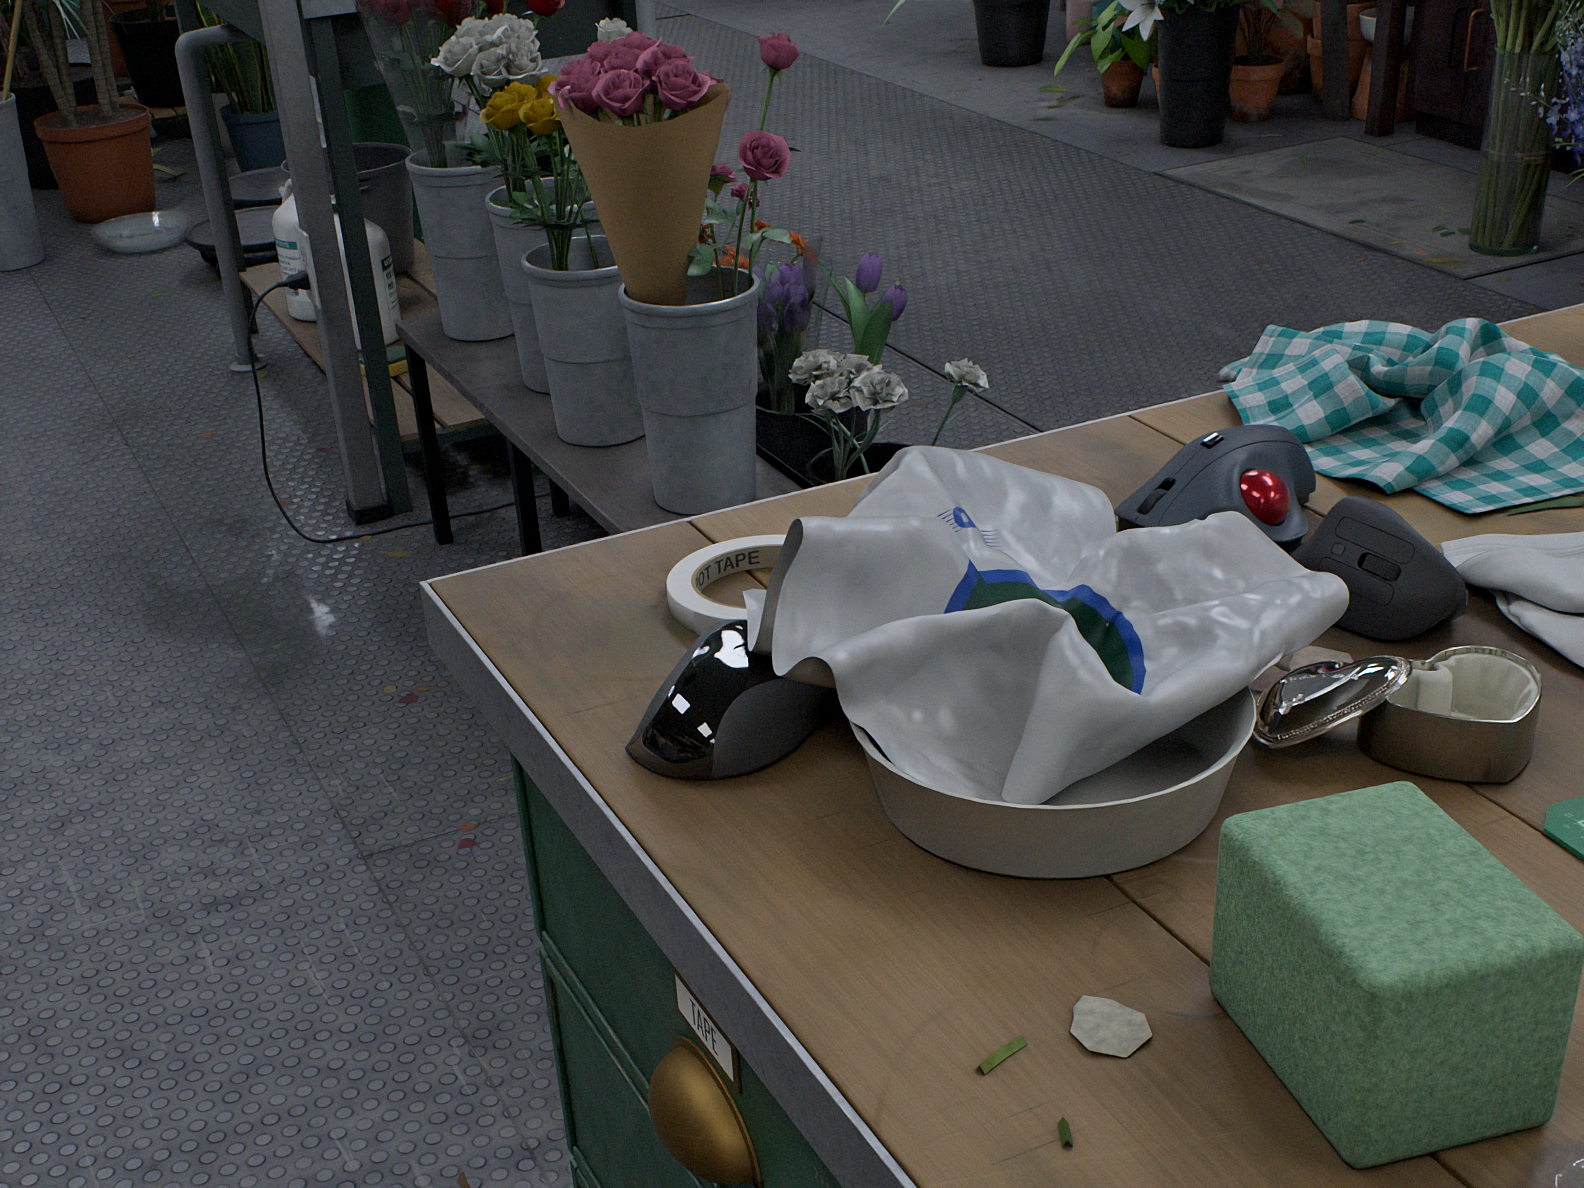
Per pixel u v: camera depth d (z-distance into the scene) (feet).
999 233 15.599
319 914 7.966
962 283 14.548
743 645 2.965
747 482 8.049
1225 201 16.001
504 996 7.422
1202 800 2.591
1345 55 17.874
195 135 13.025
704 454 7.873
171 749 9.216
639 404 8.728
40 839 8.592
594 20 10.760
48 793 8.931
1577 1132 2.134
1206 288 14.113
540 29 10.658
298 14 9.975
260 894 8.117
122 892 8.191
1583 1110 2.164
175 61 20.068
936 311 14.026
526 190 9.056
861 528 2.718
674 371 7.671
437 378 12.072
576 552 3.597
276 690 9.664
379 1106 6.916
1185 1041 2.305
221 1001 7.500
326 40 10.101
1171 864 2.620
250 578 10.821
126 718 9.506
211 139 13.811
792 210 16.536
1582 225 14.875
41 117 17.509
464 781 8.805
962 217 16.052
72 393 13.654
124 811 8.755
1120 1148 2.155
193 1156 6.747
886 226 15.958
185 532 11.428
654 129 6.993
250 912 8.008
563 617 3.369
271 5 9.897
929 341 13.482
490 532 11.168
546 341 8.550
